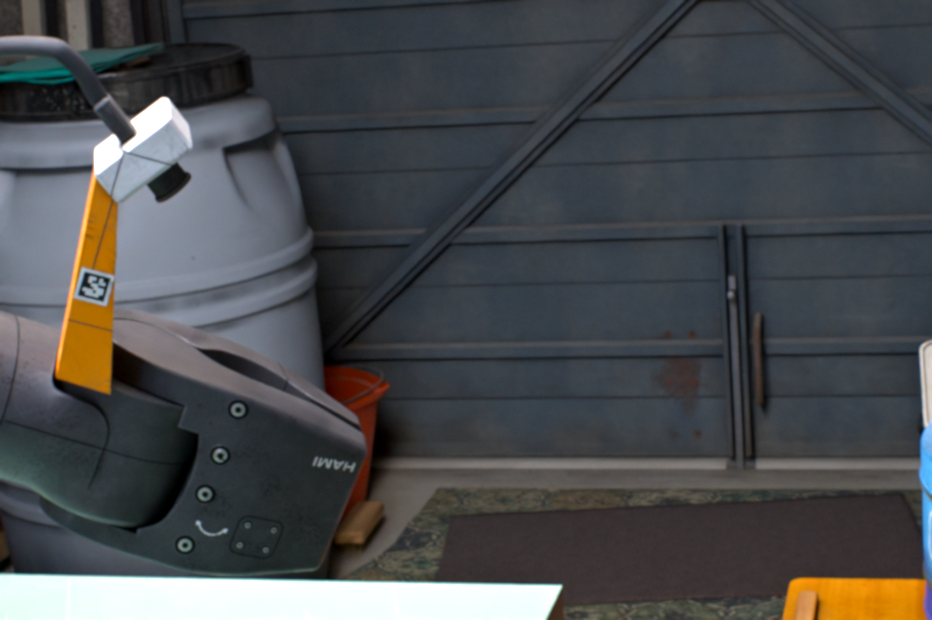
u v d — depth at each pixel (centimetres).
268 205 304.4
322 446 78.3
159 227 290.5
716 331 381.1
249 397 76.6
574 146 378.1
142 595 130.5
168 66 293.4
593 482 381.7
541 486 381.9
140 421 75.6
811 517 350.0
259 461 77.4
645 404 388.5
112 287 73.1
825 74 363.0
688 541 343.4
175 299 292.8
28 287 293.3
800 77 364.3
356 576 341.0
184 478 82.3
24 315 295.1
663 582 325.9
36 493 303.8
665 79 370.5
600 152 377.2
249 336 300.6
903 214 366.4
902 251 368.3
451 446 401.0
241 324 299.3
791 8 358.8
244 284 298.9
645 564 334.4
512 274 388.0
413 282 393.5
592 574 331.9
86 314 73.3
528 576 333.4
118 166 71.1
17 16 395.2
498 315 391.0
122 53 304.0
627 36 367.4
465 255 389.3
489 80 378.7
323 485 79.2
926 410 171.4
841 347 374.2
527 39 374.8
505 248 386.9
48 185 293.1
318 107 388.5
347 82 385.7
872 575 321.4
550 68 375.2
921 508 351.2
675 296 381.2
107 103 70.9
